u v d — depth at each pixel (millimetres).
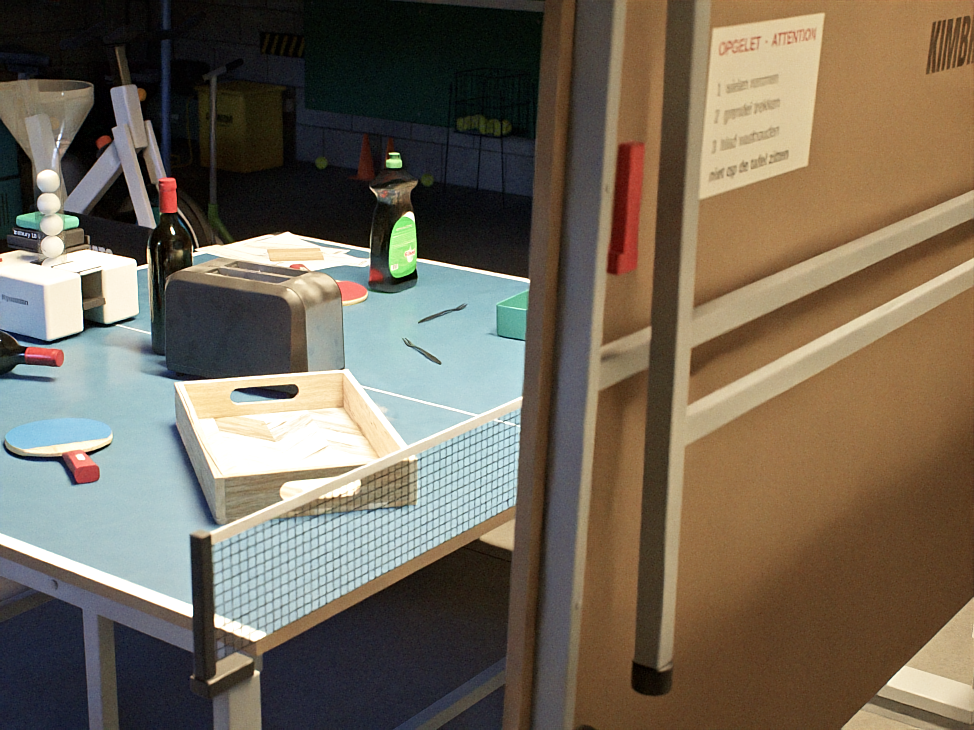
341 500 2106
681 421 1547
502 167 7631
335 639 3415
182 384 2404
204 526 2059
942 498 2540
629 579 1691
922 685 2859
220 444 2326
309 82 8597
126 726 3056
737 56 1627
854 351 1896
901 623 2509
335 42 8429
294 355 2523
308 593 1809
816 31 1768
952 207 2200
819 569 2154
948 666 3352
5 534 2023
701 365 1719
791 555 2058
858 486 2207
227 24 8931
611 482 1609
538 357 1446
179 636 1861
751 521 1926
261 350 2545
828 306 1974
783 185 1788
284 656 3337
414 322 2992
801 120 1788
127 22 9263
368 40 8298
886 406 2229
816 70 1791
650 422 1546
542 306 1431
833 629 2254
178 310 2606
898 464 2326
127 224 5242
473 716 3117
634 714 1775
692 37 1426
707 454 1781
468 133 8142
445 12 7976
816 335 1963
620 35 1356
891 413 2252
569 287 1431
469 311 3073
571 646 1530
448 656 3351
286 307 2506
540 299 1430
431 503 2147
